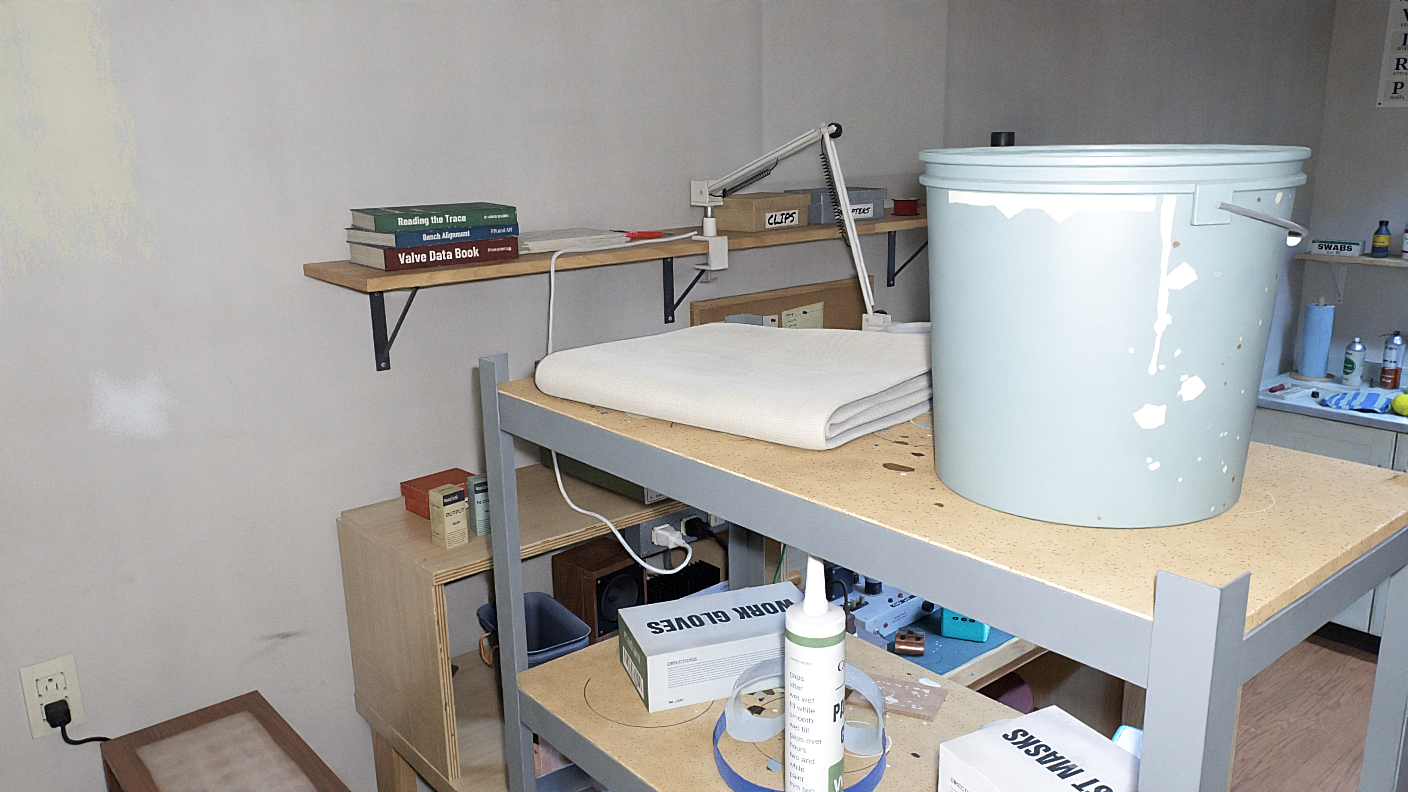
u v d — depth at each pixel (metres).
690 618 1.206
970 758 0.822
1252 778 3.074
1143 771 0.599
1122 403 0.680
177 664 1.682
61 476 1.531
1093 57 2.997
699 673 1.147
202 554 1.676
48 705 1.558
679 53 2.090
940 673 1.883
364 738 1.915
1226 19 3.437
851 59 2.393
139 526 1.610
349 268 1.627
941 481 0.800
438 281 1.580
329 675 1.850
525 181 1.924
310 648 1.819
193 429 1.635
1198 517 0.713
